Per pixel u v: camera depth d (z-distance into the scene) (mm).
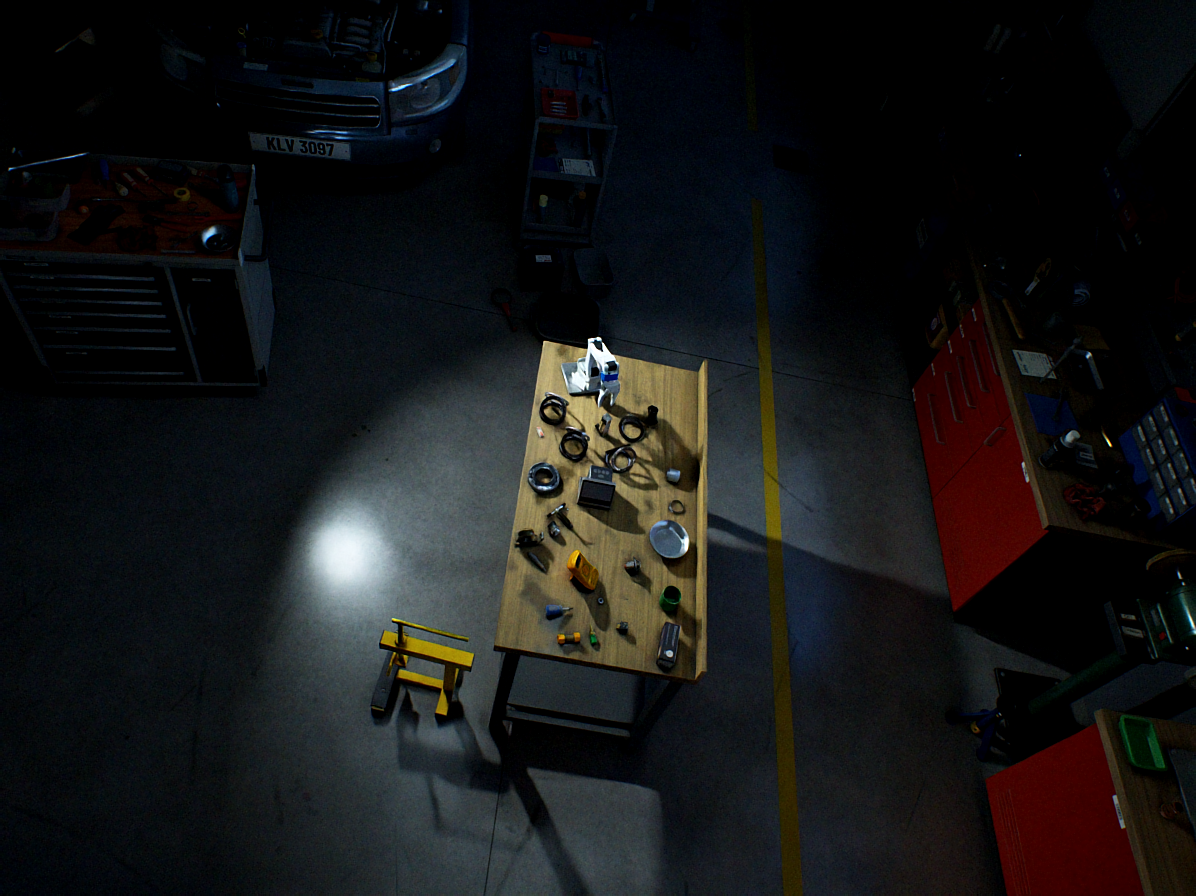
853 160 6257
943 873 3346
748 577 3979
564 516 2953
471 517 3887
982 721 3640
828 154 6241
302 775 3115
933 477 4375
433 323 4538
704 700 3581
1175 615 3072
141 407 3896
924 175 5887
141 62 5361
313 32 4417
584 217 5044
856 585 4067
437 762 3231
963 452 4127
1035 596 3785
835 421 4674
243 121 4238
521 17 6558
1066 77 4801
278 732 3186
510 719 3255
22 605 3280
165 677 3225
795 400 4711
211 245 3311
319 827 3026
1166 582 3569
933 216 5257
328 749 3185
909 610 4040
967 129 5260
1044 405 3729
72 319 3447
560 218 4997
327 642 3422
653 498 3094
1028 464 3528
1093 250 3965
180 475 3733
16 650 3180
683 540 2986
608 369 3042
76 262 3224
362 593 3572
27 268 3215
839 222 5771
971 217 4305
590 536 2949
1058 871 3002
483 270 4847
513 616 2720
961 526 4028
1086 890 2857
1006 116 5175
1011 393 3742
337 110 4283
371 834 3044
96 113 5004
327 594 3540
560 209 5046
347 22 4665
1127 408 3824
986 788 3588
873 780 3515
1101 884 2797
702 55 6740
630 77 6348
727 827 3293
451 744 3280
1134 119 4291
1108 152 4450
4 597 3285
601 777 3314
